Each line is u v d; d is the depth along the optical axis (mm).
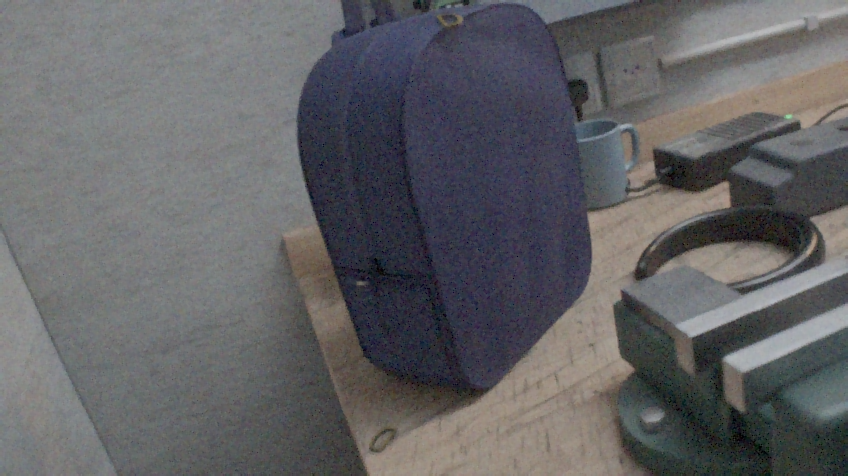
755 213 734
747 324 408
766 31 1042
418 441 580
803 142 776
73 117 847
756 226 739
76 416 920
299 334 1011
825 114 1047
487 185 581
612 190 921
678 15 1016
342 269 621
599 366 614
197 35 858
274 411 1037
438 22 553
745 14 1044
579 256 724
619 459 503
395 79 523
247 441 1040
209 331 975
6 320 793
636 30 1006
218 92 885
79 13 814
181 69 865
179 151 894
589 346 647
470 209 570
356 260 599
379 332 622
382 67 534
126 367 959
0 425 690
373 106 530
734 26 1045
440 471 539
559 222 679
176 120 881
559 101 671
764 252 723
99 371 950
